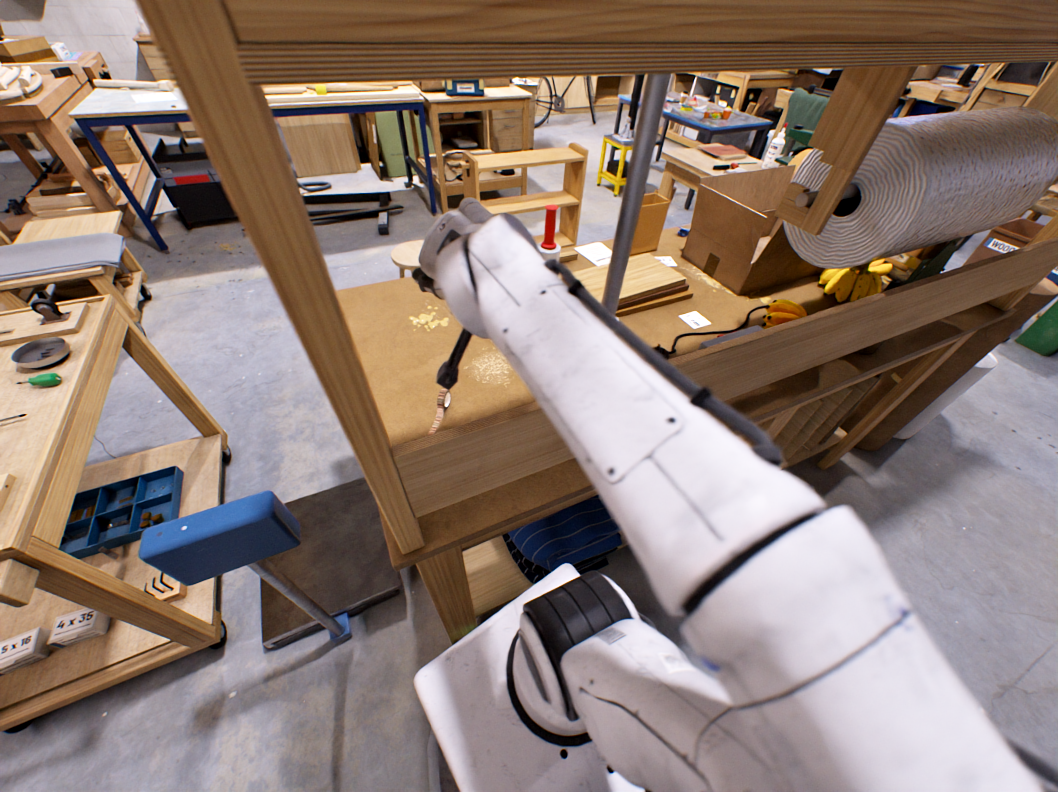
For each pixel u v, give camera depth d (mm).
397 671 1314
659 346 1019
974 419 2215
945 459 2015
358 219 3595
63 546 1363
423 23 236
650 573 170
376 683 1290
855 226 814
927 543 1701
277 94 2806
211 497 1513
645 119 339
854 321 815
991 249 2698
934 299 928
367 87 2975
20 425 915
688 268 1381
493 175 3785
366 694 1270
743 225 1164
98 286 2103
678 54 310
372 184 4173
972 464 2000
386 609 1439
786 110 3400
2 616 1218
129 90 2836
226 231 3335
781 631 127
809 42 351
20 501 792
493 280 295
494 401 919
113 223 2389
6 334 1097
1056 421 2232
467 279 307
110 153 3851
